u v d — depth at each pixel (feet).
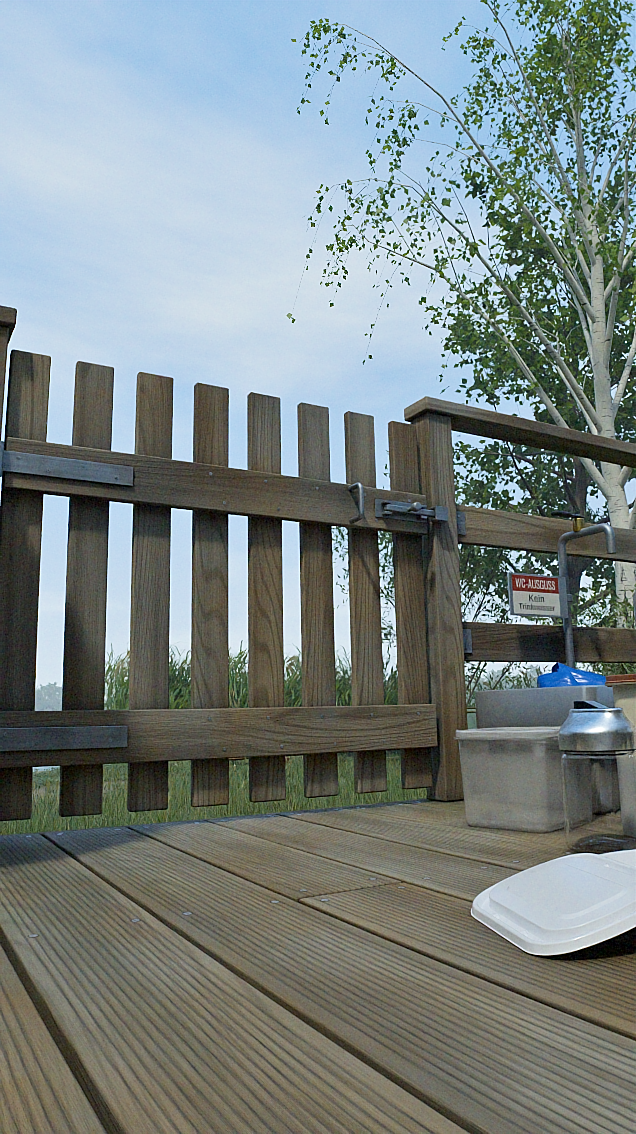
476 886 2.826
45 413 4.496
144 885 2.946
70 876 3.112
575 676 5.189
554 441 6.582
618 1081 1.297
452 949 2.090
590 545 6.621
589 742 3.348
